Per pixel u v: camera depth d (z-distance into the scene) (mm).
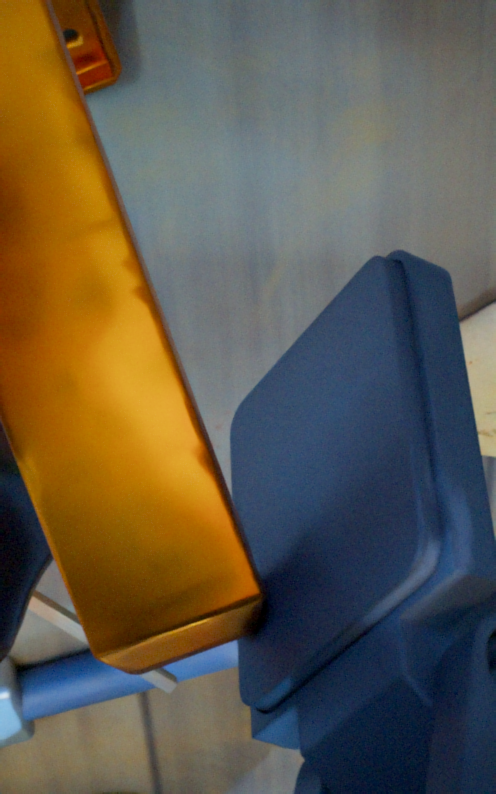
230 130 398
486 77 403
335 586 140
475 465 137
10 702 505
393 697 131
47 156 144
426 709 129
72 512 144
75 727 551
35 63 144
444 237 437
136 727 559
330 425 150
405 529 133
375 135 409
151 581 145
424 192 425
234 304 437
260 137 401
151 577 145
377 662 134
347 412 148
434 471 135
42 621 509
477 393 460
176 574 145
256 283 434
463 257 443
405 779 133
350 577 138
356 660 137
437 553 130
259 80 390
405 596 133
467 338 454
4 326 144
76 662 515
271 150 405
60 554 145
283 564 150
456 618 133
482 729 122
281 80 391
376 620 135
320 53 388
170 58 380
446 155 418
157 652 147
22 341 144
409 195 424
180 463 144
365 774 136
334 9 380
